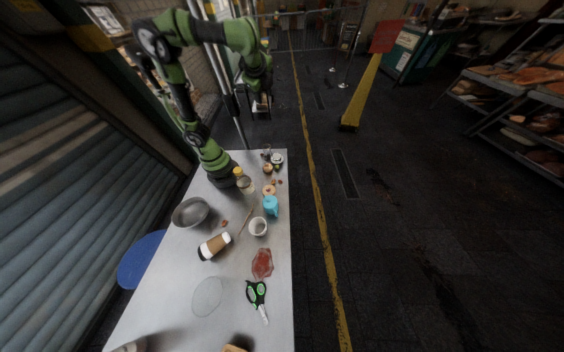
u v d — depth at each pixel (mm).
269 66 384
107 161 1196
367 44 4992
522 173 1771
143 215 1454
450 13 2603
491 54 3365
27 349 886
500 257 1273
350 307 1107
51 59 945
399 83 3509
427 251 1312
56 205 955
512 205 1542
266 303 428
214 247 482
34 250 885
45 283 923
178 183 1881
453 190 1675
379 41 1629
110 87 1206
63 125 1002
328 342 1009
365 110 2860
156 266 505
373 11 4399
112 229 1214
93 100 1119
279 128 2640
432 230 1419
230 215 606
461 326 1039
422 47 2862
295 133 2519
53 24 902
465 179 1757
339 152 2173
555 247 1311
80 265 1049
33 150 890
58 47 976
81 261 1055
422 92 3156
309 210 1607
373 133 2400
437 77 3555
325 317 1081
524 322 1052
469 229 1413
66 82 1006
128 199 1341
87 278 1081
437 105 2800
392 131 2403
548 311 1085
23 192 858
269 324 402
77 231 1034
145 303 447
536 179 1714
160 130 1620
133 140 1375
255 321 407
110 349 398
